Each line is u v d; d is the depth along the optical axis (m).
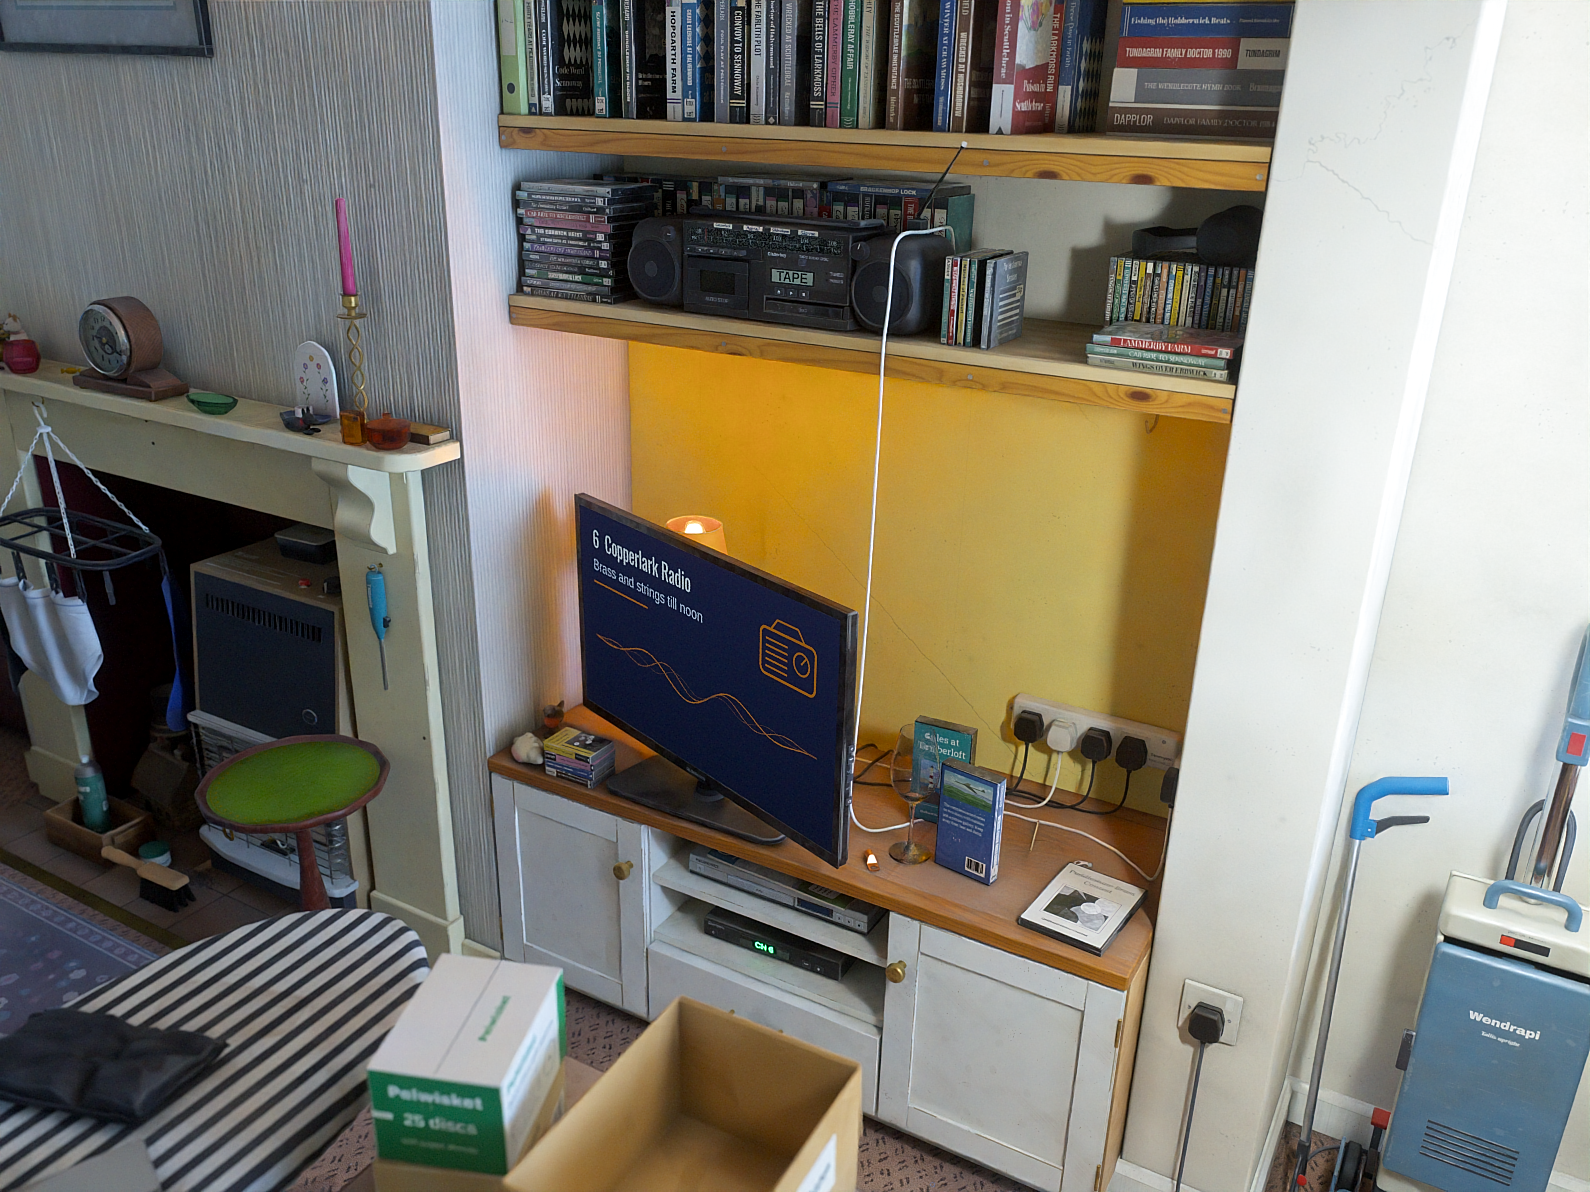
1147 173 1.638
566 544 2.509
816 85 1.846
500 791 2.442
